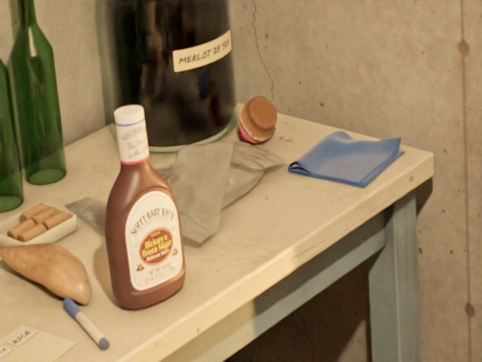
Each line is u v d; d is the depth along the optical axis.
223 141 2.543
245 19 2.701
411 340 2.509
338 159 2.412
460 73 2.396
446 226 2.510
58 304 2.072
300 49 2.627
